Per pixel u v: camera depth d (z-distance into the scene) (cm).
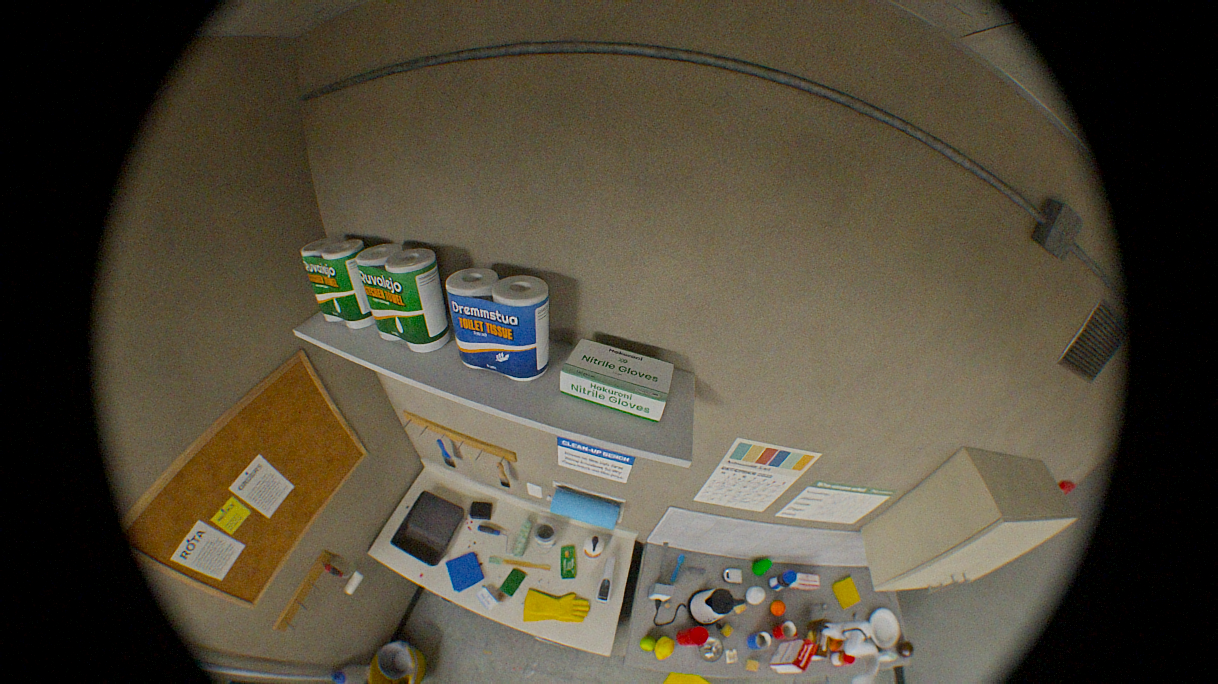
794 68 33.6
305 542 76.0
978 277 40.1
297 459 74.4
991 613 73.3
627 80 41.2
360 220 68.8
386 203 64.2
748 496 99.6
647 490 110.5
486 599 105.4
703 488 101.7
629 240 58.2
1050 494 43.3
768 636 95.4
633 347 73.0
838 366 62.2
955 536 55.1
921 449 69.6
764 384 70.2
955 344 49.6
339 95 47.9
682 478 100.8
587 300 68.4
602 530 141.2
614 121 45.8
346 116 51.2
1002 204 30.7
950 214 36.7
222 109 30.2
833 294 53.5
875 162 37.7
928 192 36.6
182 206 29.9
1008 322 41.4
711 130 43.2
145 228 22.6
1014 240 32.7
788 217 48.1
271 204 53.4
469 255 68.3
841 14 25.7
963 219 36.0
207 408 43.9
